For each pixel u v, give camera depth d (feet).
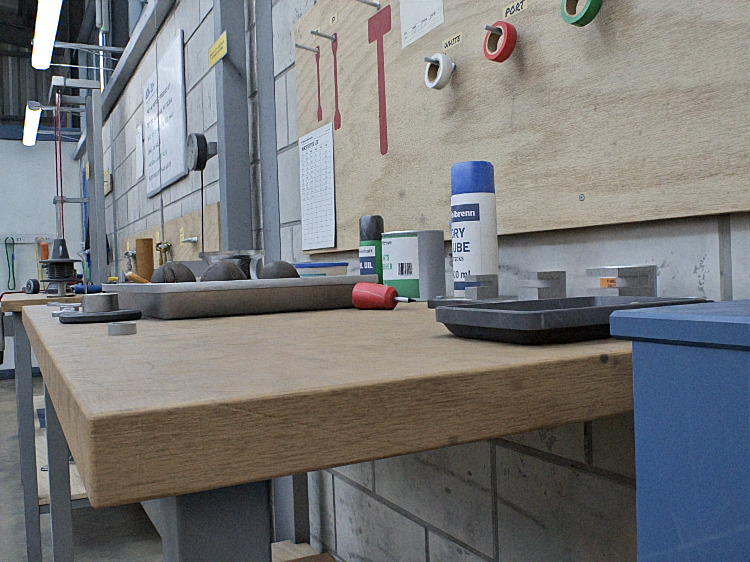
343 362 1.287
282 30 6.525
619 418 3.081
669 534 0.894
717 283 2.629
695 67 2.596
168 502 1.066
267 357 1.408
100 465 0.879
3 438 13.965
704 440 0.844
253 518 1.066
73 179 23.700
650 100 2.786
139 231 13.816
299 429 1.006
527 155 3.458
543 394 1.219
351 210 5.223
